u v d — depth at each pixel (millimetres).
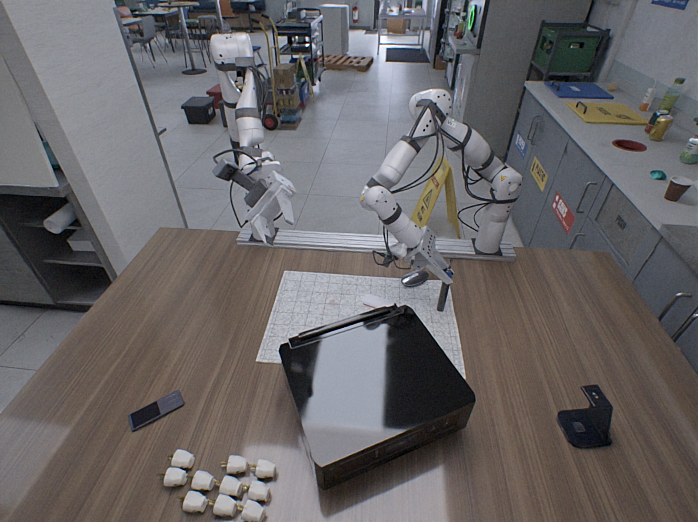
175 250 1537
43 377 1077
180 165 3874
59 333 2159
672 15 2200
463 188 3475
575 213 1968
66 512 816
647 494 839
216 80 6487
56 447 924
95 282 2286
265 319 1245
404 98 5643
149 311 1275
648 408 997
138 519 805
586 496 836
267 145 4273
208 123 4826
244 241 1544
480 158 1191
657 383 1055
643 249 1436
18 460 900
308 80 5182
